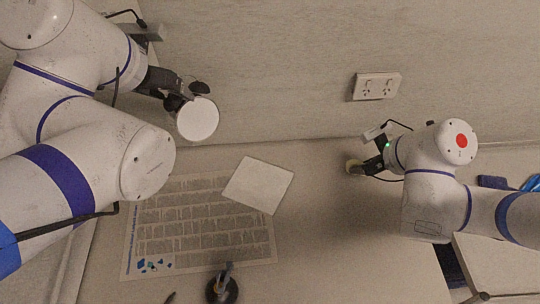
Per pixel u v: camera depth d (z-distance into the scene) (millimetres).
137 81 559
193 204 974
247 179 1018
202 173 1038
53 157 329
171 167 452
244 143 1109
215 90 918
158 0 703
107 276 851
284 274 857
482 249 905
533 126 1163
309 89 942
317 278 851
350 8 752
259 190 995
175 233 921
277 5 733
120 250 892
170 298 811
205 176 1031
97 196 355
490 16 797
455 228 668
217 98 943
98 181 353
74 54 432
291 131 1084
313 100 979
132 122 403
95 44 448
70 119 399
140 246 898
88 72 455
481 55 890
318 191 1002
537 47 884
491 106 1060
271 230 927
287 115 1022
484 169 1060
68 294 815
